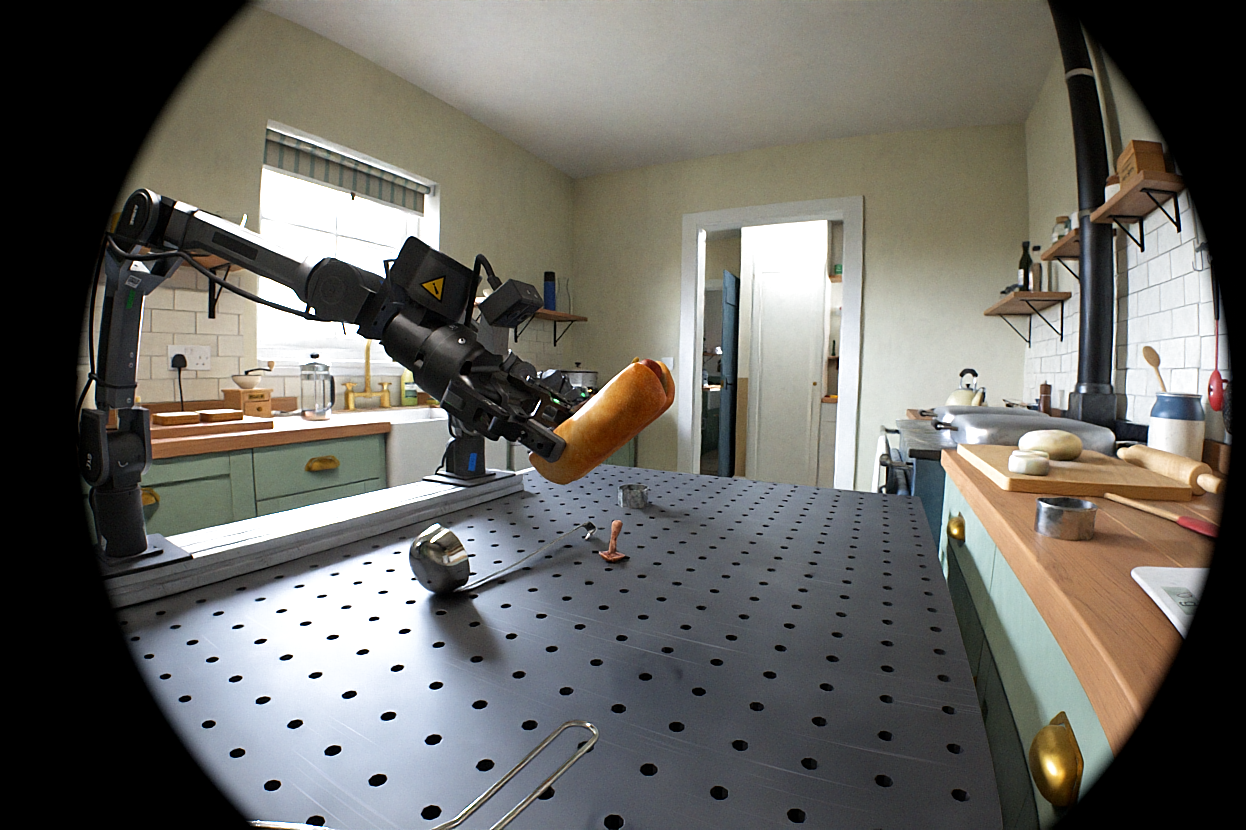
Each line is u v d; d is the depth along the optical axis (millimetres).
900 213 2726
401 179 2321
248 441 1223
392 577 633
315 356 1597
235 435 1192
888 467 1416
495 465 2116
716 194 3165
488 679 426
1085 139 1348
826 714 385
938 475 1209
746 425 4537
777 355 4362
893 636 507
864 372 2865
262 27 1567
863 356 2862
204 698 345
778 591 624
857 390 2871
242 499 1222
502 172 2910
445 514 930
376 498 874
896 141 2702
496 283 445
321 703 370
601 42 2007
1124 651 270
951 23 1722
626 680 433
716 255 5222
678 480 1271
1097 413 1383
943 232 2640
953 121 2506
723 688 423
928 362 2719
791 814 291
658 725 374
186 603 501
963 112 2399
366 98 2056
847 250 2844
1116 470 779
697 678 438
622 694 413
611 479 1269
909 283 2734
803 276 4230
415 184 2399
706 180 3186
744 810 290
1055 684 376
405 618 527
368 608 543
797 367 4297
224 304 1614
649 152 3135
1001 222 2511
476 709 383
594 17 1841
